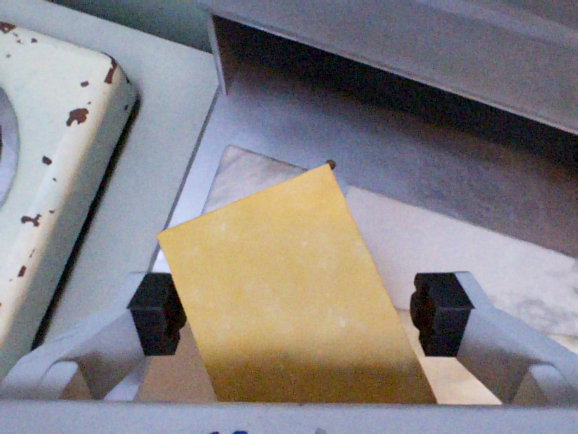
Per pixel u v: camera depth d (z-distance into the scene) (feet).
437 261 0.649
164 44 1.145
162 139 1.093
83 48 0.883
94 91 0.865
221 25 0.544
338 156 0.707
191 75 1.133
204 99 1.123
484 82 0.459
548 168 0.735
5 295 0.780
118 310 0.299
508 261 0.657
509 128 0.745
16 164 0.813
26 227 0.800
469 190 0.717
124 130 1.091
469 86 0.457
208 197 0.644
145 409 0.194
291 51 0.742
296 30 0.454
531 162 0.735
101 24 1.143
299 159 0.705
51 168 0.824
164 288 0.323
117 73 0.905
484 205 0.713
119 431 0.181
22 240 0.795
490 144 0.736
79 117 0.850
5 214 0.799
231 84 0.716
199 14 1.121
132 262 1.029
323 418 0.187
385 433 0.178
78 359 0.268
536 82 0.464
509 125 0.746
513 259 0.658
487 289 0.646
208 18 0.499
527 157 0.736
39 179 0.817
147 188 1.066
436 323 0.301
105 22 1.145
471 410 0.189
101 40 1.134
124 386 0.618
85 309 1.000
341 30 0.458
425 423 0.183
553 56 0.472
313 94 0.729
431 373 0.613
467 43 0.467
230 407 0.195
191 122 1.108
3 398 0.226
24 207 0.804
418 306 0.343
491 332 0.278
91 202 0.983
